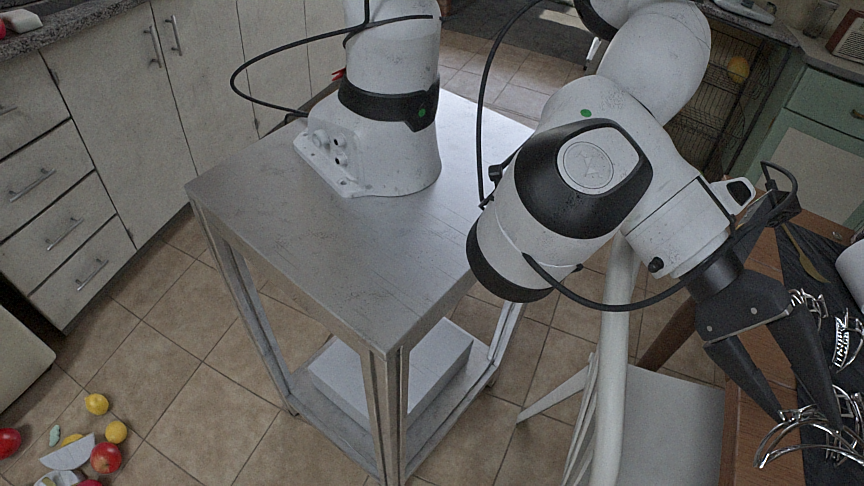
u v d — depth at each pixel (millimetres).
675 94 404
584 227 296
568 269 353
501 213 341
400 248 527
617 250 434
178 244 1517
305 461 1063
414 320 462
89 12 872
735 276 320
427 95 514
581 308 1464
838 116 1216
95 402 1018
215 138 1546
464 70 2569
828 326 510
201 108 1421
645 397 800
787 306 287
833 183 1363
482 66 2628
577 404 1229
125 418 1059
